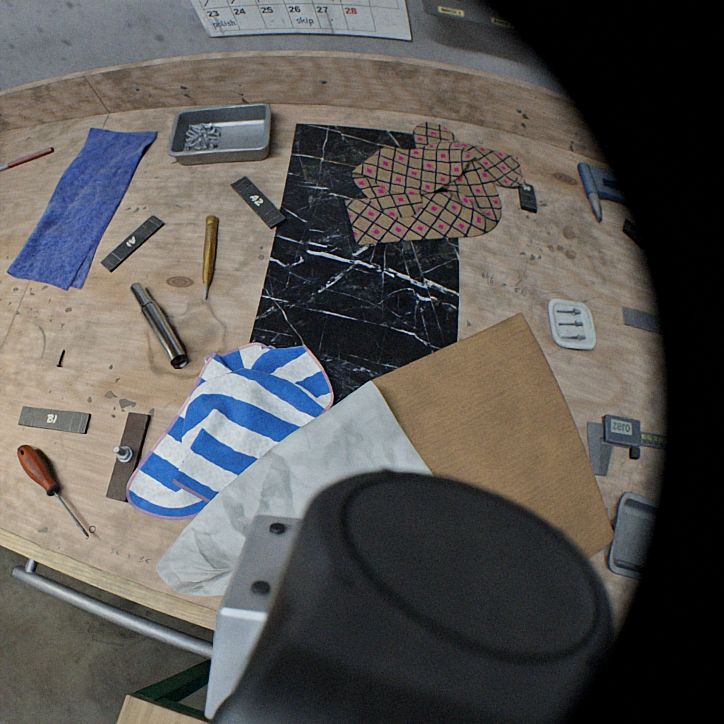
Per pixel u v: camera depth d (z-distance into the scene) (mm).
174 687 605
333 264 541
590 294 367
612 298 347
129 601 1442
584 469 331
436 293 472
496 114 447
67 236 742
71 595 661
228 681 146
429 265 484
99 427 613
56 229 756
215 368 559
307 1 452
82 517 585
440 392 440
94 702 1373
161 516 540
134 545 546
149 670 1341
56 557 583
